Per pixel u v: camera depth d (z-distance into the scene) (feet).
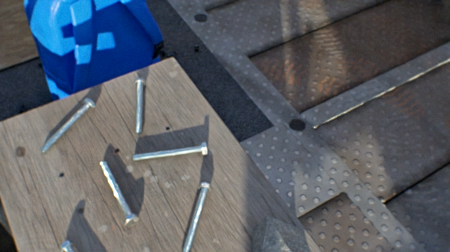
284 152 4.158
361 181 3.976
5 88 4.607
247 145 4.201
